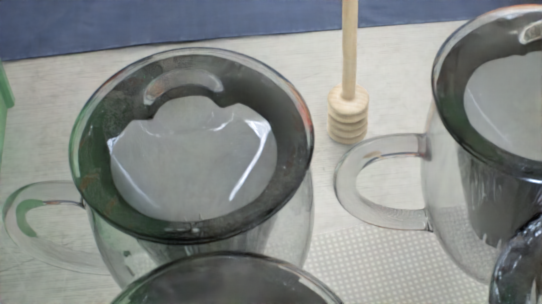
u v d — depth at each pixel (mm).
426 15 518
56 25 510
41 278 409
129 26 508
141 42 500
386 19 515
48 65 492
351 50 417
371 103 478
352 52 418
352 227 428
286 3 522
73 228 427
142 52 499
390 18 516
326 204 438
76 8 518
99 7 519
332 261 417
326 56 498
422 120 471
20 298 403
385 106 477
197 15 515
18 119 468
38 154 454
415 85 486
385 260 417
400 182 446
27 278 409
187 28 508
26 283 408
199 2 522
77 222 429
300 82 486
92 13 516
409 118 472
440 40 507
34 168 448
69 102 476
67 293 405
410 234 426
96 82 485
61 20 512
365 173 450
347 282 410
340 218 433
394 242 423
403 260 417
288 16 515
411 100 479
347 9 397
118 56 497
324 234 426
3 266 413
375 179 447
